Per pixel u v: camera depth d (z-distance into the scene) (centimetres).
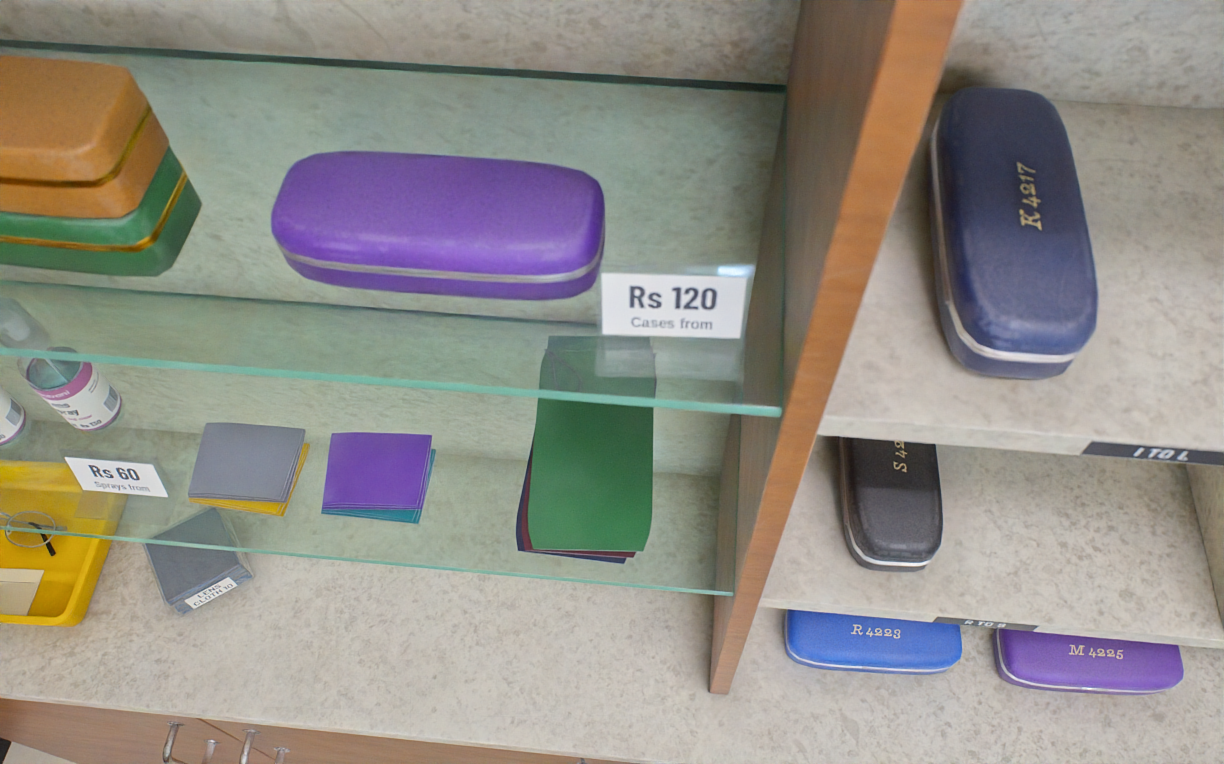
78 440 103.8
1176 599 65.6
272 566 96.0
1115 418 43.5
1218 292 47.1
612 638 91.8
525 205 45.0
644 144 60.5
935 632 87.5
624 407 71.3
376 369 88.3
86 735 115.2
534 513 67.0
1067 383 44.5
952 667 90.0
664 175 62.7
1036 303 41.7
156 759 128.3
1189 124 53.1
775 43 52.9
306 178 46.1
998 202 44.8
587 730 87.4
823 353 38.6
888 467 66.4
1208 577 66.4
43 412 103.4
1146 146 52.3
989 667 90.0
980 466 71.0
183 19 55.5
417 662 90.8
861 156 29.2
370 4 53.3
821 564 67.2
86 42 57.8
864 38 28.9
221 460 70.1
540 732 87.4
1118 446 43.3
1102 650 86.5
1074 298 41.8
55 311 85.1
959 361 44.5
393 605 93.8
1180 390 44.2
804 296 38.9
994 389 44.3
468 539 97.3
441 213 44.8
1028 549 67.6
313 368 89.3
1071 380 44.5
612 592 94.2
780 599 65.9
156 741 113.7
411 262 44.6
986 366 43.4
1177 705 88.0
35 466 97.8
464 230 44.3
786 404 42.6
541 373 73.2
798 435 44.7
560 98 57.9
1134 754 85.8
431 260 44.4
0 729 118.2
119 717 101.1
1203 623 64.7
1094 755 85.8
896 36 25.3
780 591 66.2
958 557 67.4
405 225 44.5
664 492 99.8
